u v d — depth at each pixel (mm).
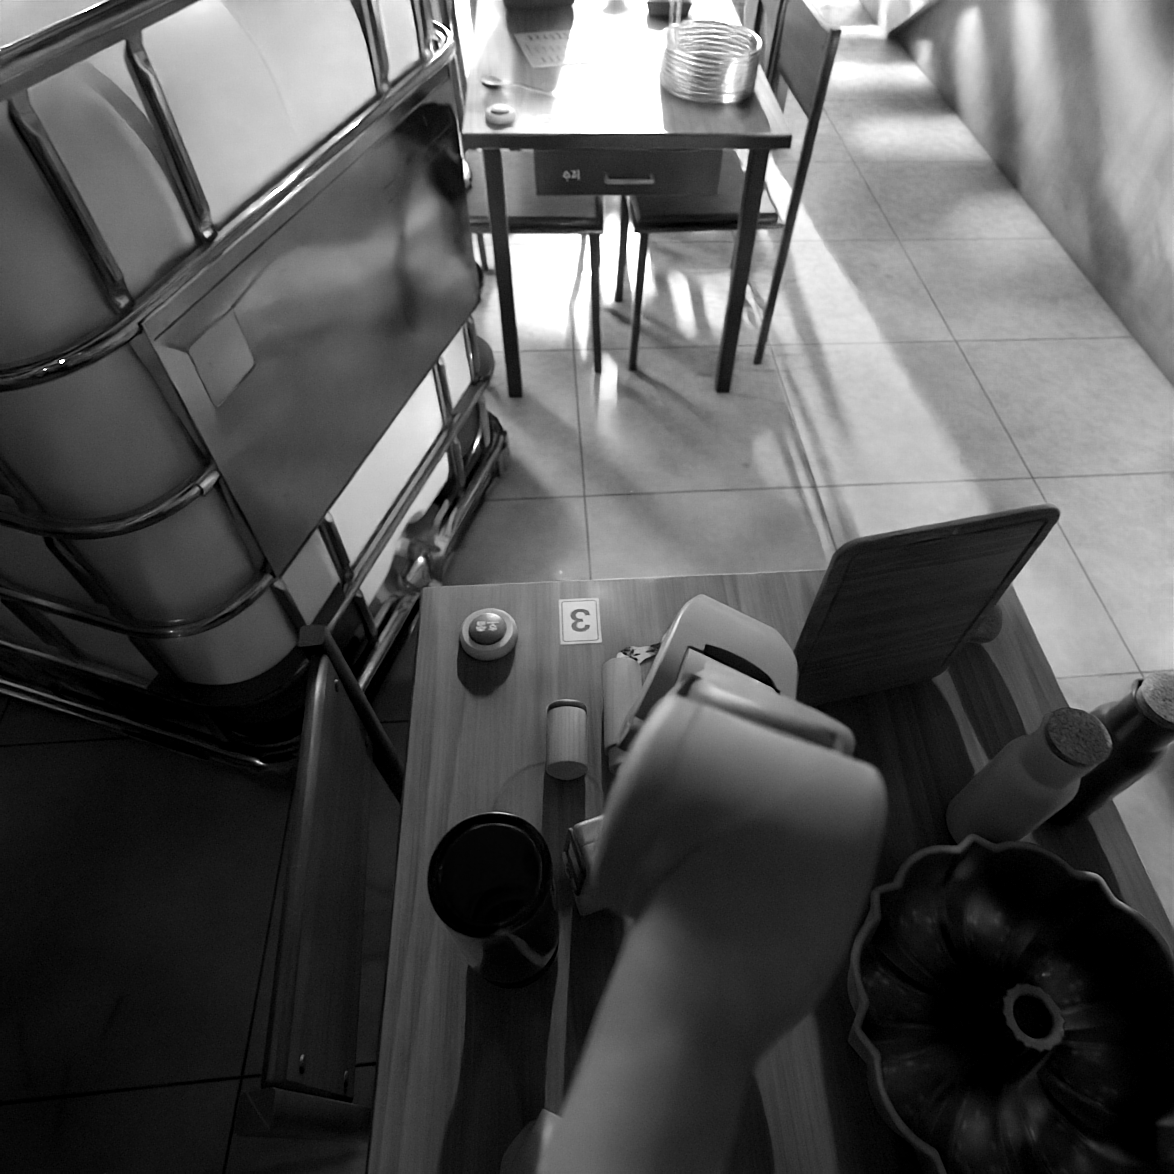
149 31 807
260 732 1440
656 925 194
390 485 1466
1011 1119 590
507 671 825
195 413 887
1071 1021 635
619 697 766
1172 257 2299
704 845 198
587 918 678
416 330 1339
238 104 887
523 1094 598
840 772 209
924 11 3689
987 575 672
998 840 675
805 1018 635
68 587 1080
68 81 735
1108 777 647
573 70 1803
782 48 1934
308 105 992
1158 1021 593
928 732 797
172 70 816
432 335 1401
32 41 624
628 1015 185
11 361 751
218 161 875
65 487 879
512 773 757
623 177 1689
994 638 832
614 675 782
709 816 199
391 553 1547
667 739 211
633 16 2033
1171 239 2299
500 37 1912
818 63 1717
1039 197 2905
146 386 858
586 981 647
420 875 695
